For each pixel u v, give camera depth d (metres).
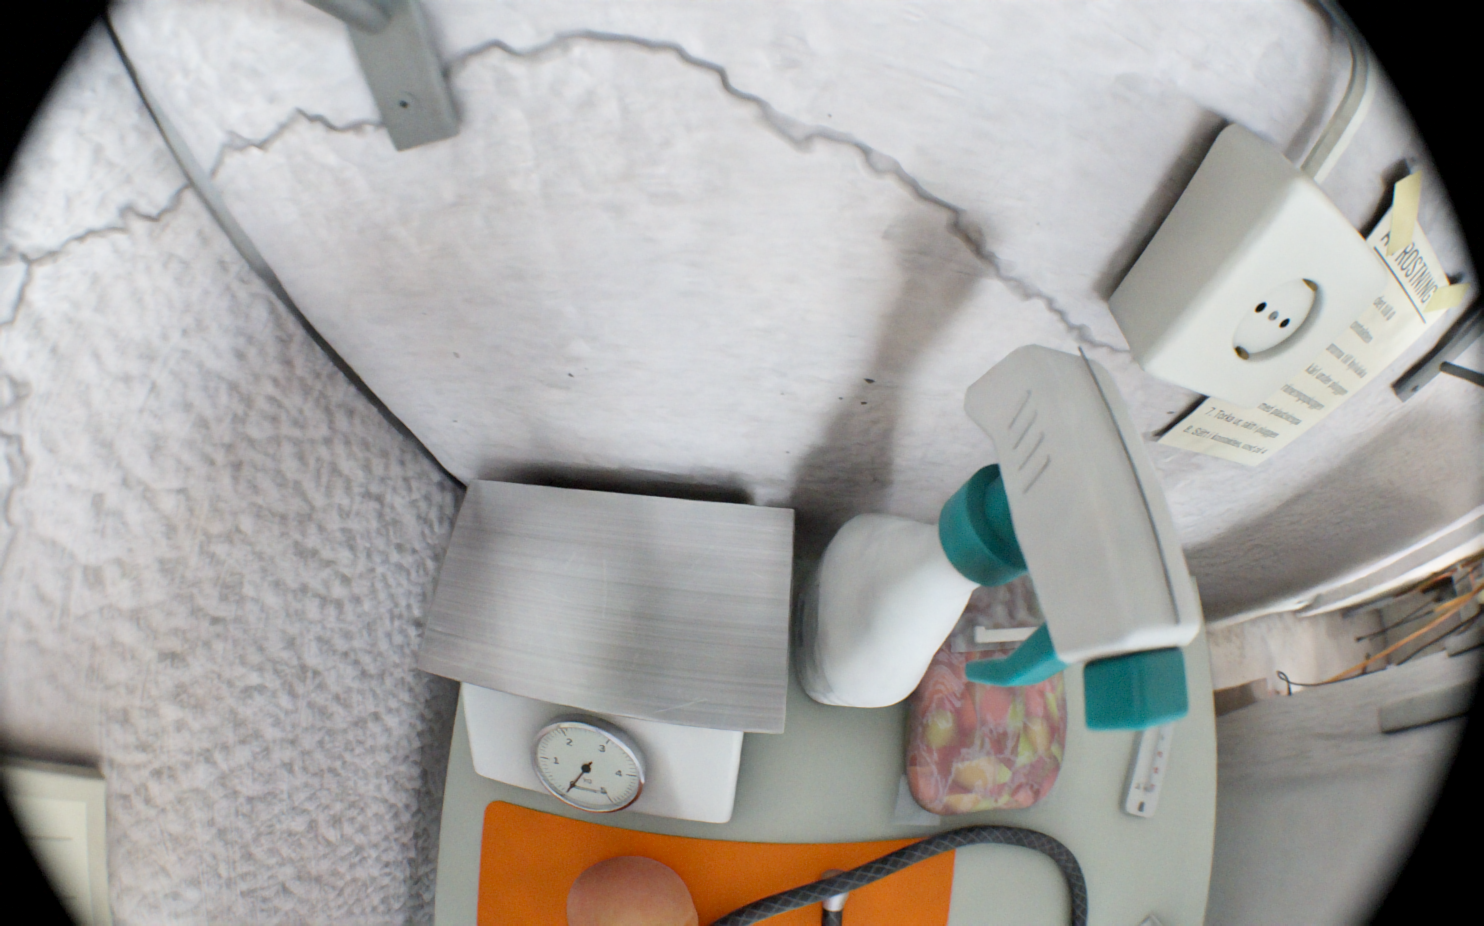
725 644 0.232
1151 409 0.162
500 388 0.213
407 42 0.061
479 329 0.174
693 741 0.228
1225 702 0.686
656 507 0.268
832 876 0.211
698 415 0.224
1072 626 0.067
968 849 0.232
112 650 0.063
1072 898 0.194
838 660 0.198
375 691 0.229
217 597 0.121
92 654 0.053
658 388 0.206
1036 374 0.085
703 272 0.144
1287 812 0.142
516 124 0.095
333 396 0.193
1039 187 0.095
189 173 0.076
